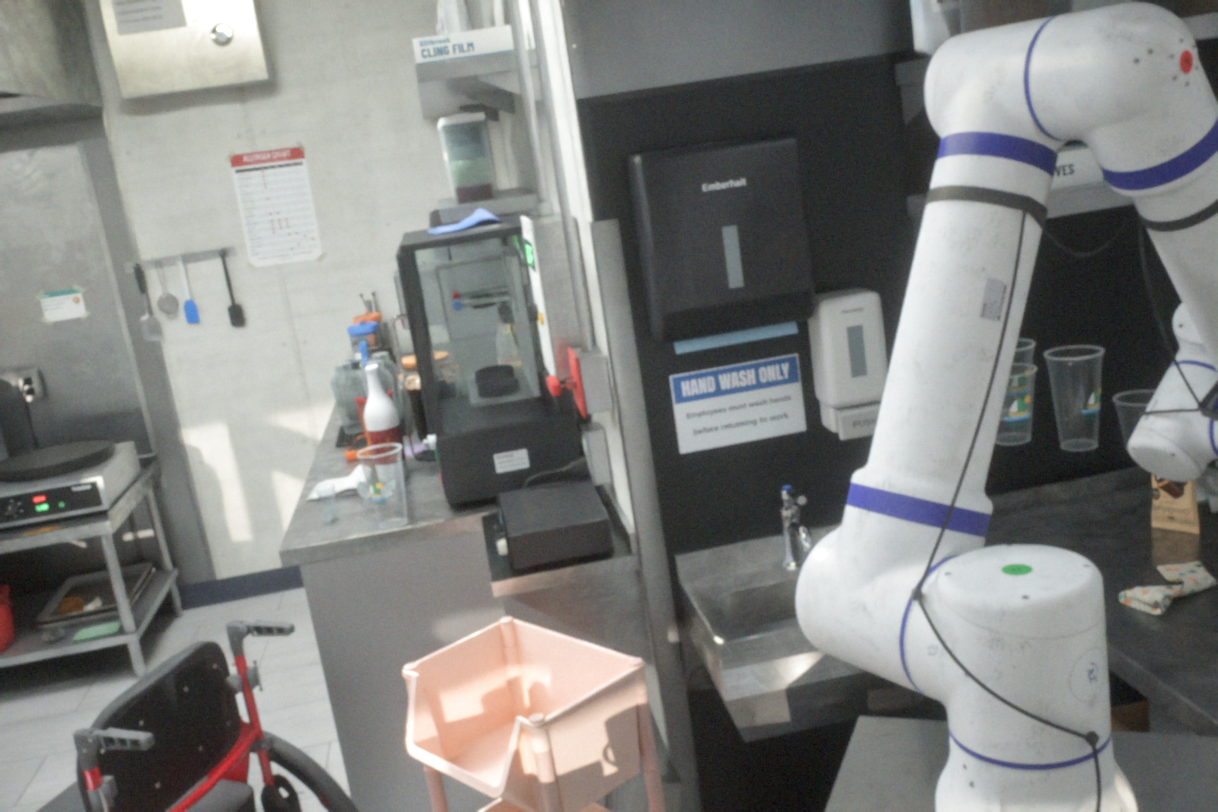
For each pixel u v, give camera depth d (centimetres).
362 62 448.7
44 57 377.0
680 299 188.8
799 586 136.2
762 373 204.7
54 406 457.6
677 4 189.8
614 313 198.4
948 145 132.5
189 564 478.6
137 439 464.9
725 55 192.6
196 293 457.0
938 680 119.8
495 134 419.8
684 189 185.2
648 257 187.7
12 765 367.4
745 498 209.2
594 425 235.6
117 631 410.1
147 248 450.9
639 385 201.7
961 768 120.4
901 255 204.2
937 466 127.7
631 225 196.0
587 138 191.8
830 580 132.4
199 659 217.5
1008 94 127.6
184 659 213.7
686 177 184.9
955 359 127.9
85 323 452.9
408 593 251.0
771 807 223.0
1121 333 213.6
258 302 461.3
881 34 195.8
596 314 212.9
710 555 209.1
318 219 458.2
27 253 444.6
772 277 190.3
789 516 204.0
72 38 412.3
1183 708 144.6
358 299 466.8
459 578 252.0
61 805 227.2
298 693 387.8
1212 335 138.1
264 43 434.1
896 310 206.1
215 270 456.3
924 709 223.6
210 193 450.2
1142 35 116.3
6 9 349.0
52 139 437.0
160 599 442.5
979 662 114.1
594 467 233.2
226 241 454.7
